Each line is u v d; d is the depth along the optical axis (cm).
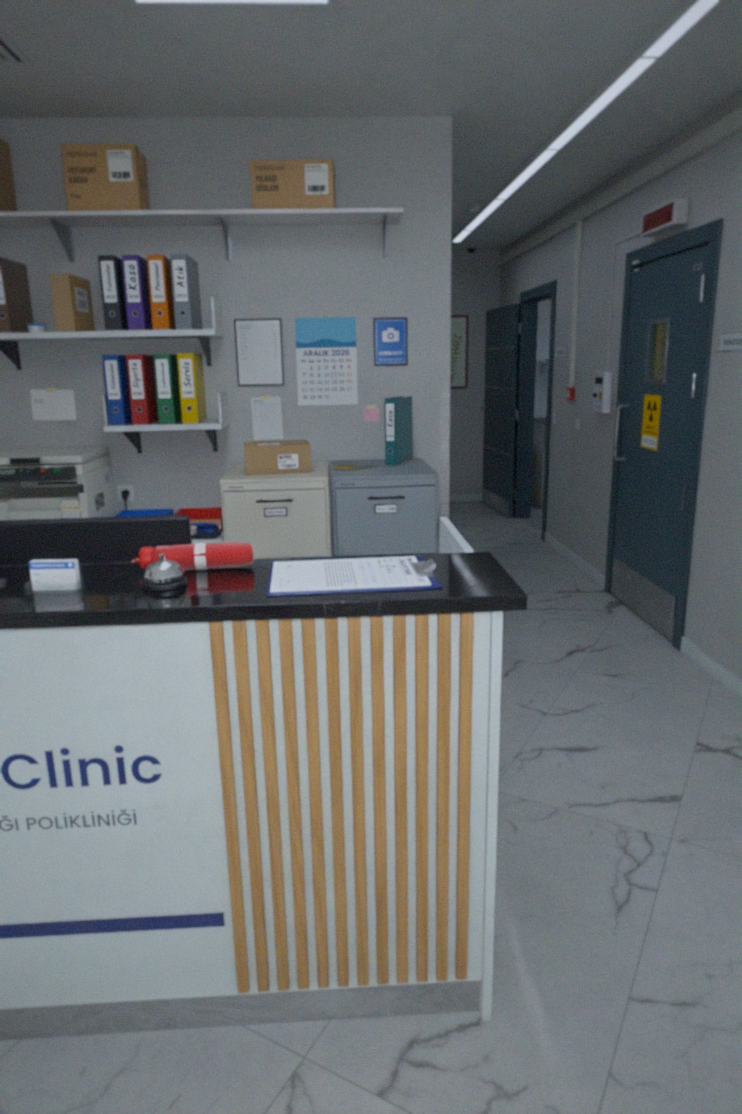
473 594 132.3
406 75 292.8
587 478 522.7
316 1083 158.5
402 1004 173.8
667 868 223.2
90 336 330.1
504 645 401.2
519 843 236.1
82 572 151.9
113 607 129.1
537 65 285.6
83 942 162.1
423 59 277.8
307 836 158.4
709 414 352.6
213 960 165.2
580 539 541.6
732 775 272.1
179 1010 170.8
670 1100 153.4
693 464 366.1
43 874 157.3
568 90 312.7
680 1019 172.1
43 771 151.2
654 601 417.9
